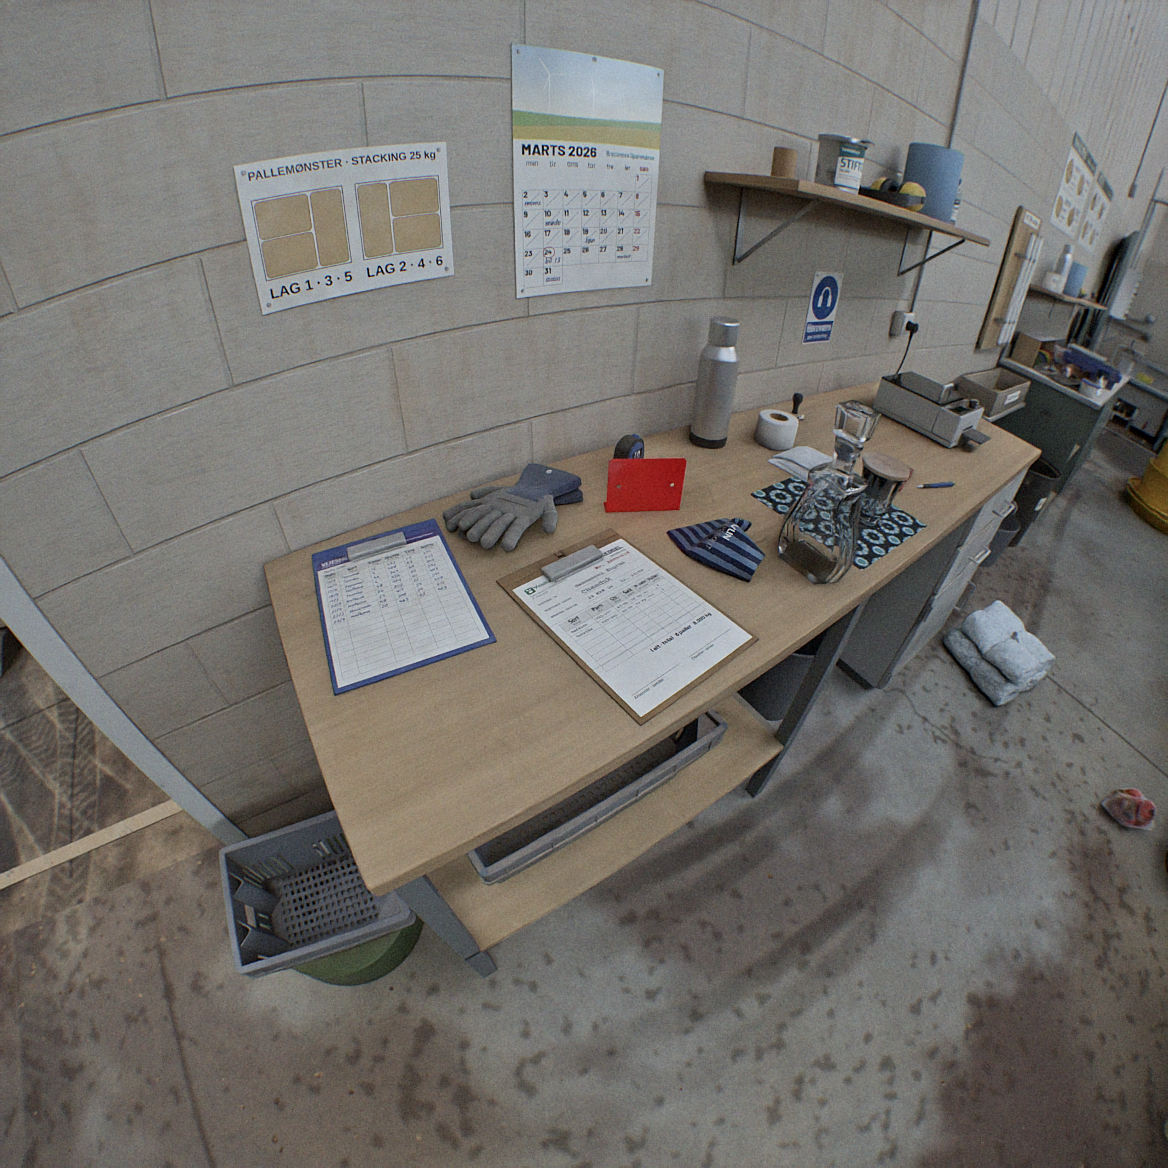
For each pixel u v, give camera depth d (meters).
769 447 1.146
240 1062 0.849
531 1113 0.847
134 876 1.146
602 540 0.866
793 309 1.207
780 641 0.709
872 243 1.216
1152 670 1.755
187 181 0.449
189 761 0.950
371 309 0.699
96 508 0.602
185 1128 0.707
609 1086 0.896
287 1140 0.739
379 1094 0.850
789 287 1.151
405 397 0.820
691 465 1.072
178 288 0.521
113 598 0.686
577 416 1.049
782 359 1.299
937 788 1.439
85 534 0.608
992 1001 0.937
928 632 1.679
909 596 1.447
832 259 1.171
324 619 0.721
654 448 1.124
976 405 1.251
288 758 1.122
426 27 0.472
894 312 1.477
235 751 1.015
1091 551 2.484
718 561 0.809
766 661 0.686
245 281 0.570
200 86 0.387
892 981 1.026
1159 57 1.603
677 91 0.700
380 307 0.705
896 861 1.275
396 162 0.578
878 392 1.352
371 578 0.787
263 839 0.999
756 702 1.630
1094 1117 0.661
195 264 0.516
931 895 1.185
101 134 0.356
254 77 0.413
